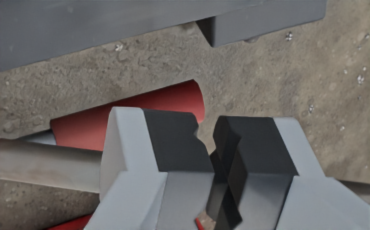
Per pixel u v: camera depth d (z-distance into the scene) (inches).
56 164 11.13
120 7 14.06
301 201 4.56
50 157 11.18
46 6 13.40
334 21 58.88
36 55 13.93
